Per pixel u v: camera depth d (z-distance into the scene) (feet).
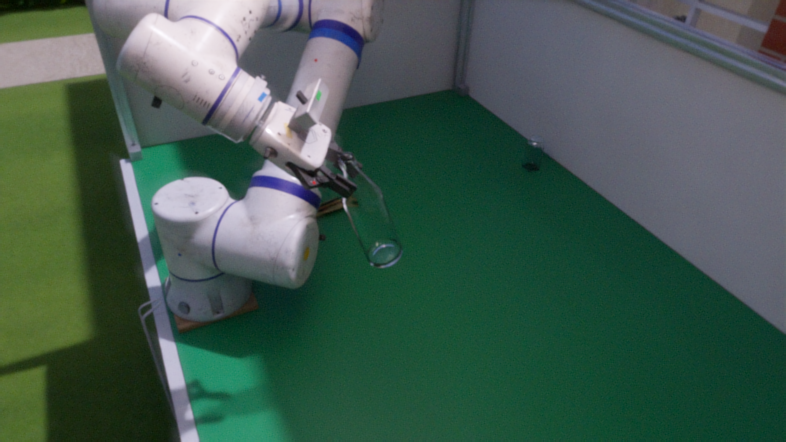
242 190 5.678
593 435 3.656
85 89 13.751
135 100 5.939
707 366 4.131
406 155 6.323
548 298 4.626
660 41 4.766
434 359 4.095
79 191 10.424
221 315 4.252
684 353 4.220
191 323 4.224
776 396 3.944
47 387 7.104
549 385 3.951
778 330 4.436
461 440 3.595
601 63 5.404
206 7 2.683
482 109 7.290
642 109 5.106
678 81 4.706
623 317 4.488
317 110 2.643
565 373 4.037
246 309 4.367
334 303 4.498
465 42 7.293
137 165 5.970
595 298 4.645
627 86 5.194
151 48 2.462
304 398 3.799
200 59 2.552
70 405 6.915
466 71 7.528
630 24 4.838
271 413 3.700
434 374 3.991
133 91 5.879
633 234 5.337
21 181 10.610
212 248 3.808
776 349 4.282
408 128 6.819
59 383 7.157
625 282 4.810
